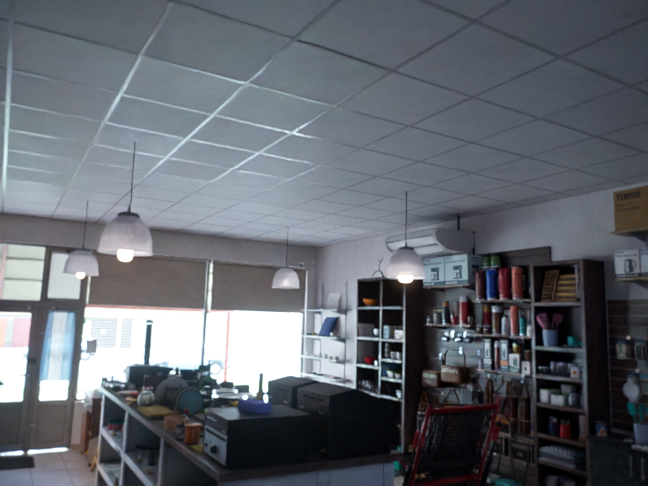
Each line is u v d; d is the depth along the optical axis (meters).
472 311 6.645
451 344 6.894
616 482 4.570
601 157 4.354
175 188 5.874
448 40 2.650
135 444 4.696
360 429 3.075
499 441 5.761
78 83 3.286
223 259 9.251
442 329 7.061
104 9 2.480
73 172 5.351
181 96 3.429
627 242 5.093
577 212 5.573
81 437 7.538
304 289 9.987
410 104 3.436
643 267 4.649
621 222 4.854
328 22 2.528
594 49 2.692
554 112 3.482
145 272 8.592
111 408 5.754
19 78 3.243
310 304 10.002
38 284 9.642
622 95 3.204
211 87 3.281
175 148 4.476
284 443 2.864
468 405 4.594
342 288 9.264
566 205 5.692
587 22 2.458
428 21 2.491
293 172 5.093
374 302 8.083
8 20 2.598
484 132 3.884
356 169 4.924
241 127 3.944
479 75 3.007
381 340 7.641
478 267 6.519
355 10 2.424
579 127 3.729
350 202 6.275
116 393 5.061
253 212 7.041
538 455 5.320
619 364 5.022
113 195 6.320
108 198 6.492
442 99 3.344
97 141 4.373
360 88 3.223
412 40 2.662
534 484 5.678
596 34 2.554
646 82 3.025
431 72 2.990
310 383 3.437
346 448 3.017
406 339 7.220
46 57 2.966
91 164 5.044
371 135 4.021
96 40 2.762
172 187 5.833
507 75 2.996
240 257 9.410
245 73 3.078
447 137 4.012
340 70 3.003
